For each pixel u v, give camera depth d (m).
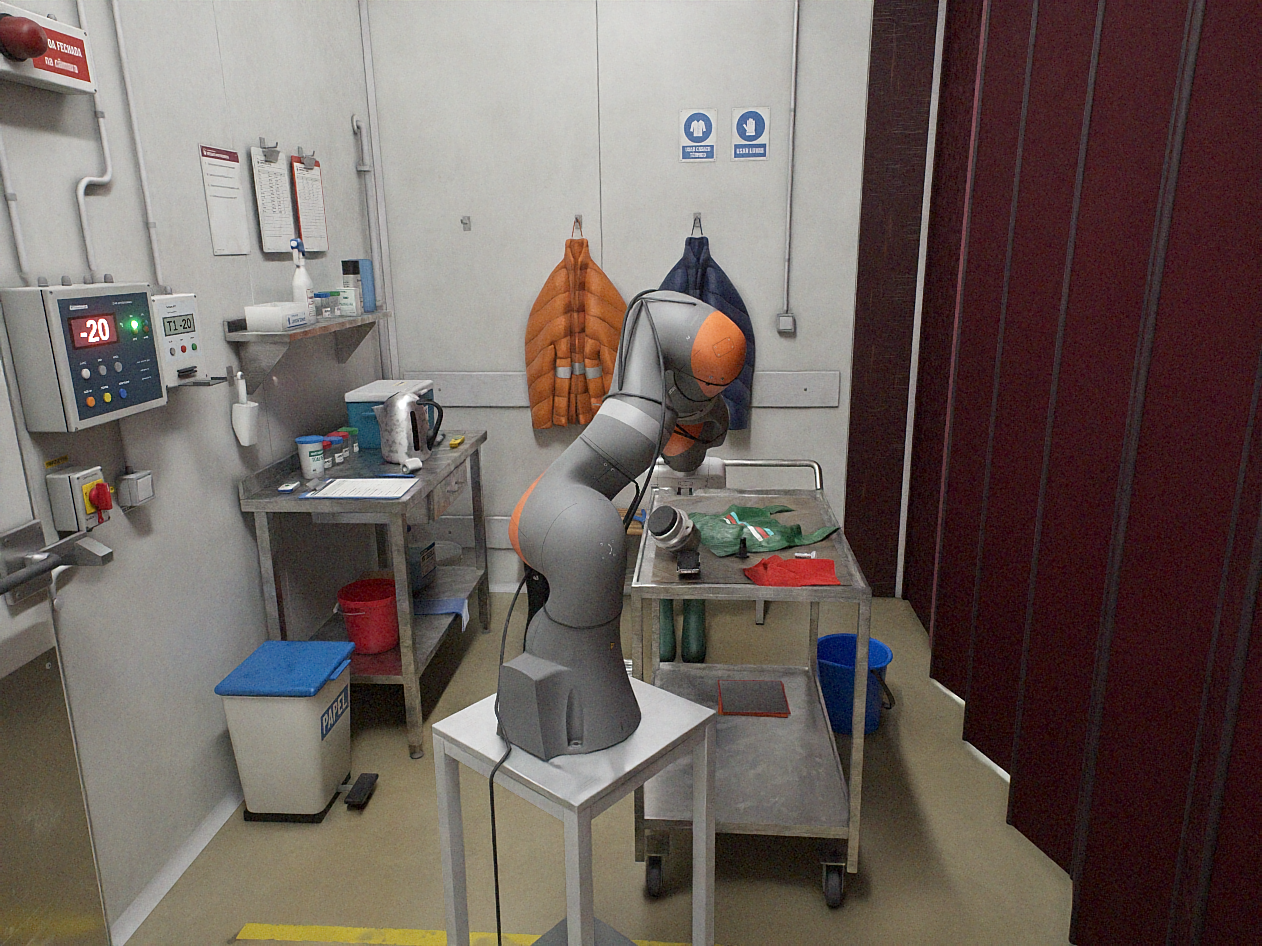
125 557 2.236
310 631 3.280
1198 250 1.673
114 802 2.213
